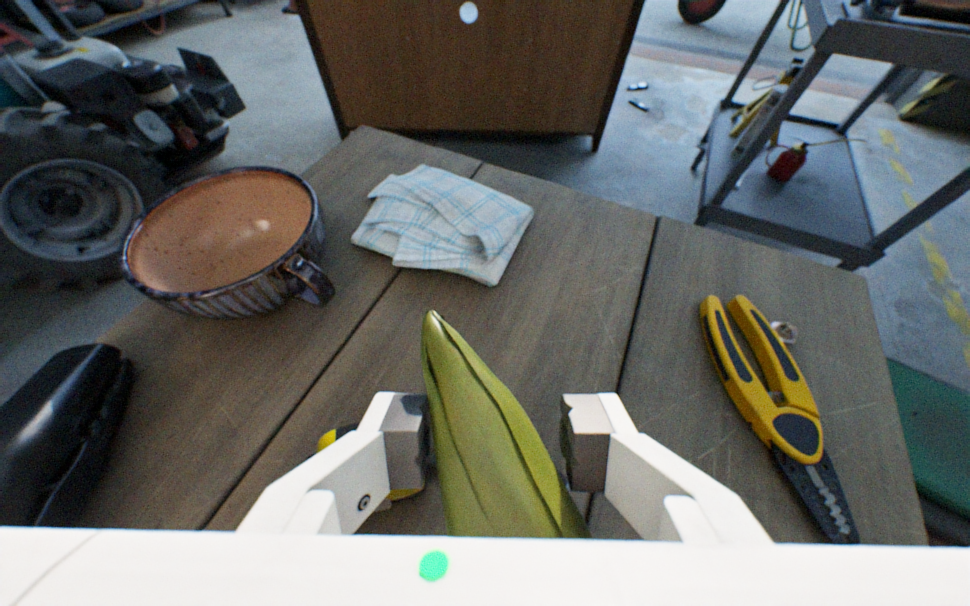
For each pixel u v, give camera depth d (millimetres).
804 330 311
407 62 1499
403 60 1493
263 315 315
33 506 205
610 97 1590
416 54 1474
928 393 601
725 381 277
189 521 225
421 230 362
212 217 329
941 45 684
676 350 299
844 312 323
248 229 348
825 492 229
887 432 261
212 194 322
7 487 184
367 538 51
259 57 2441
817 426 248
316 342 300
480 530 77
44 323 1198
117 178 1195
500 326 311
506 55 1469
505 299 328
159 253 292
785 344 297
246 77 2265
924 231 1503
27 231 1051
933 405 589
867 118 2047
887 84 1247
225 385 277
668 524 61
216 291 239
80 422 224
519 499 77
